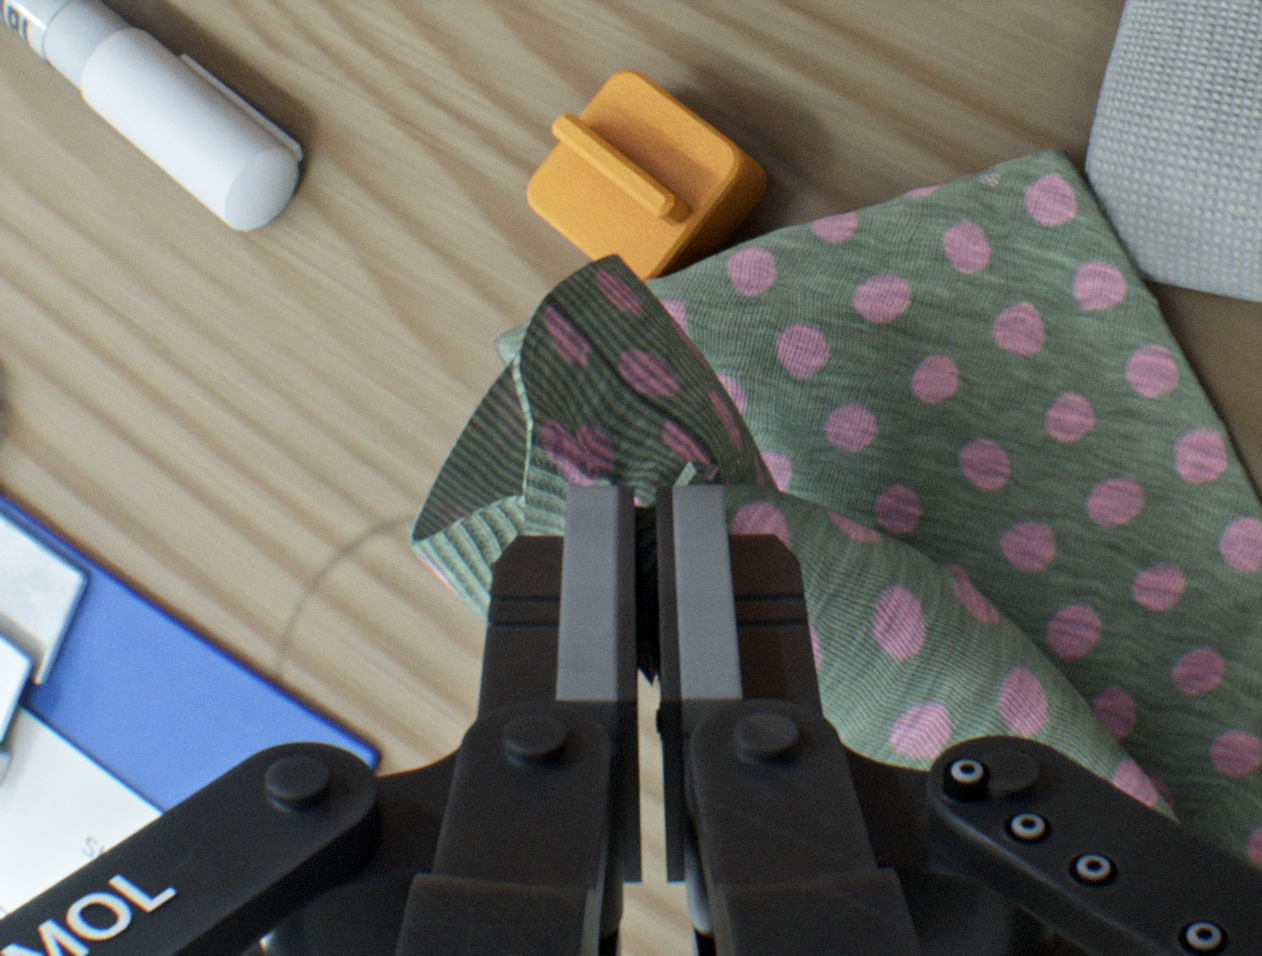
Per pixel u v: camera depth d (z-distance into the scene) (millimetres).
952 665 194
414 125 301
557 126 267
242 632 282
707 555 161
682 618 152
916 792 136
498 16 302
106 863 115
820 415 256
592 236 269
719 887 114
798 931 108
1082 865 121
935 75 278
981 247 255
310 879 119
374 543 280
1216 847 123
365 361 290
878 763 140
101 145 319
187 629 282
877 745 192
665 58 291
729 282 257
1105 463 249
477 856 120
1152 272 254
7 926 107
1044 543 249
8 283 316
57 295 312
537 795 127
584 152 265
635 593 160
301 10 314
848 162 277
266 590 283
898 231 257
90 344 307
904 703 192
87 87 306
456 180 295
